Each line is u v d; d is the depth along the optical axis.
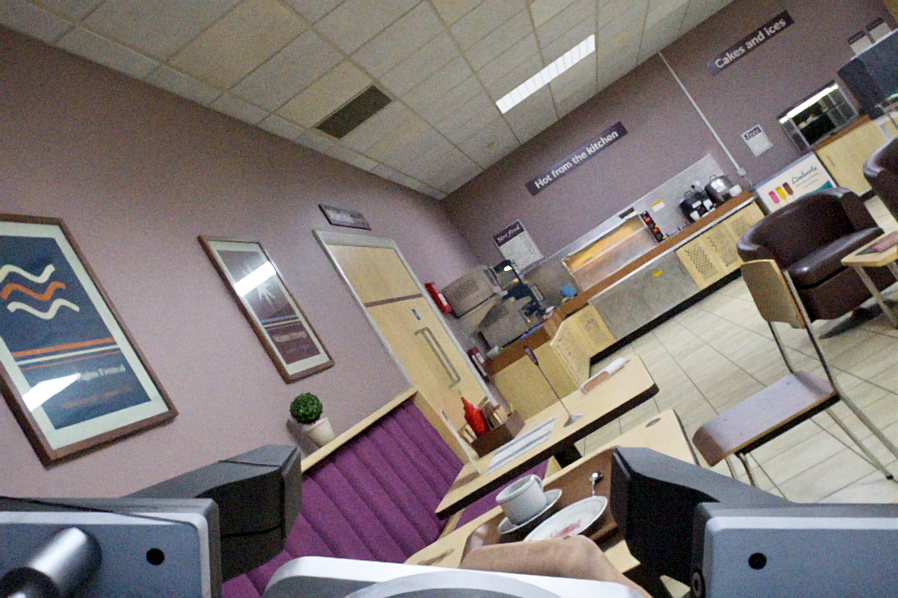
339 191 5.694
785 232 4.663
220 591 0.128
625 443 1.509
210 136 3.952
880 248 3.412
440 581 0.091
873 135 8.690
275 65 4.166
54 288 2.119
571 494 1.375
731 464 2.426
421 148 7.393
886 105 7.259
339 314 4.111
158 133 3.393
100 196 2.647
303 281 3.919
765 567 0.117
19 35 2.802
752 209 8.953
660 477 0.167
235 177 3.926
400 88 5.585
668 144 9.691
